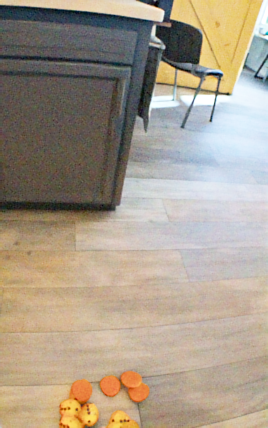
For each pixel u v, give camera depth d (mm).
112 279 1110
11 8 683
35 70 804
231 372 888
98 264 1153
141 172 1698
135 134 2060
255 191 1764
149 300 1064
